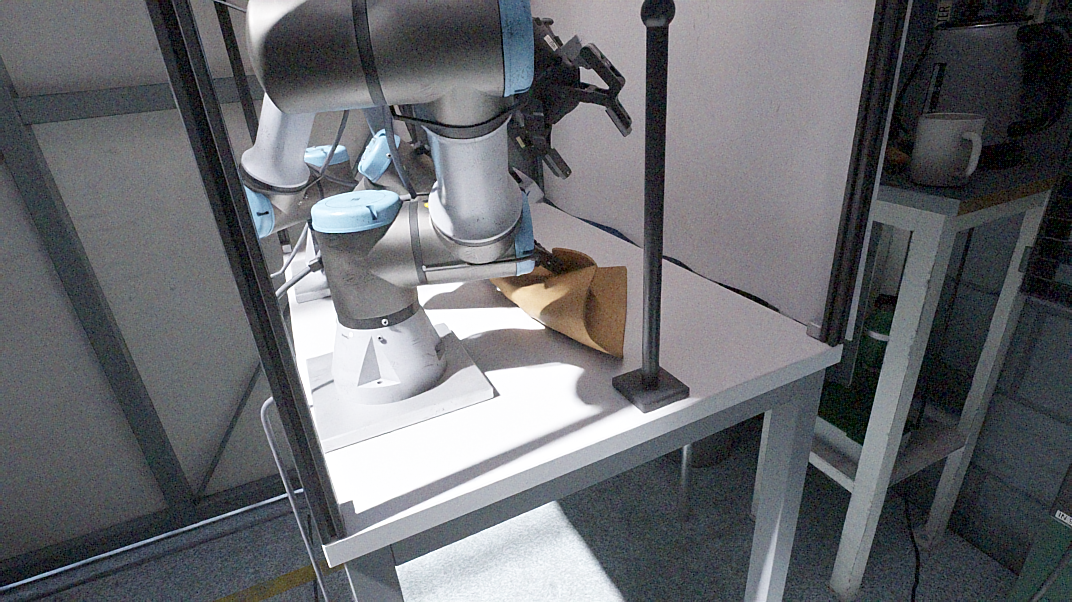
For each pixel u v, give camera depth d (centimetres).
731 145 73.6
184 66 28.7
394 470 50.2
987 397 106.1
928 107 89.1
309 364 66.0
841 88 57.6
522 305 76.1
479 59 33.4
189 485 141.4
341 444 53.4
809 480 144.5
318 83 33.0
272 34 31.3
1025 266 58.0
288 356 36.2
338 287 54.3
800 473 72.7
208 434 139.0
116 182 112.0
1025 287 58.4
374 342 56.0
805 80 62.2
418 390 58.3
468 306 81.4
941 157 76.8
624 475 151.4
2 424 118.9
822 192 62.5
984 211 82.2
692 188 84.0
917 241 82.2
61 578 132.5
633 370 60.3
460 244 51.0
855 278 60.6
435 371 59.8
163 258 120.6
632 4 87.3
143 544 139.6
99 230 113.8
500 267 55.2
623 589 119.8
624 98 95.5
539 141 64.2
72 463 127.9
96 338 117.2
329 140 126.0
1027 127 82.3
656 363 56.1
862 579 117.4
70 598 127.1
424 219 53.2
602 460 54.8
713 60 73.8
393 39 32.1
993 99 83.2
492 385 61.8
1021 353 104.9
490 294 84.8
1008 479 112.3
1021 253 96.6
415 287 58.4
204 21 108.5
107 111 104.2
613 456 55.3
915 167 80.3
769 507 76.2
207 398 135.6
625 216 103.7
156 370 128.3
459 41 32.6
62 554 130.6
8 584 127.8
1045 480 105.9
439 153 42.3
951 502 118.0
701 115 78.5
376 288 54.0
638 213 97.9
